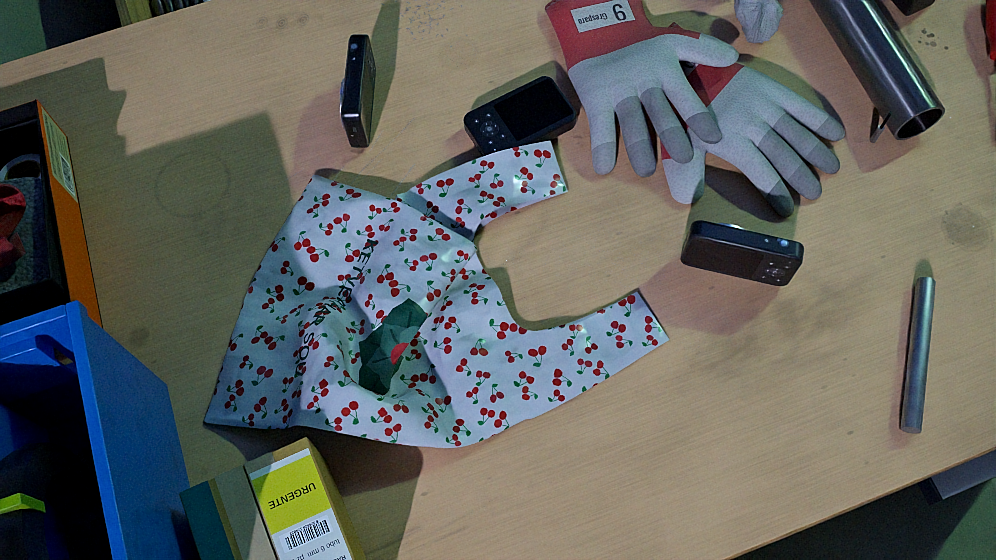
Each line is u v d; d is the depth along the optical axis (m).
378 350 0.803
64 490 0.673
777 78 0.954
